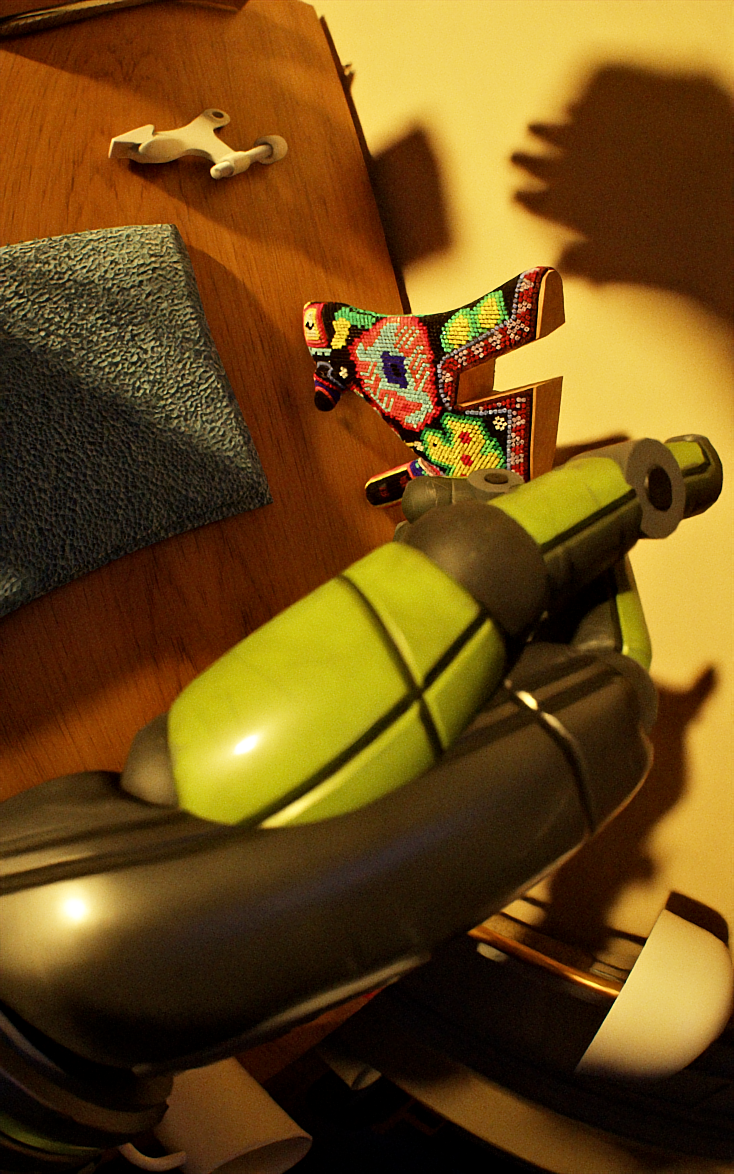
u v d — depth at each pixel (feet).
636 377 0.689
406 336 0.602
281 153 0.634
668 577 0.761
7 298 0.395
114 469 0.526
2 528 0.430
